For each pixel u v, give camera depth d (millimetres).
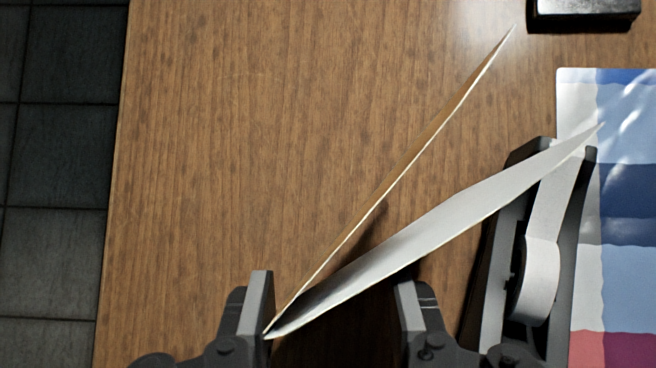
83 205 1413
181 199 406
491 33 405
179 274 398
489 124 395
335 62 412
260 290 170
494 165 390
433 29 409
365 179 397
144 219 406
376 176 396
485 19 407
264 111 411
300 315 187
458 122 397
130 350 393
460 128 396
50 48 1487
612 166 381
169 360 139
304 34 417
